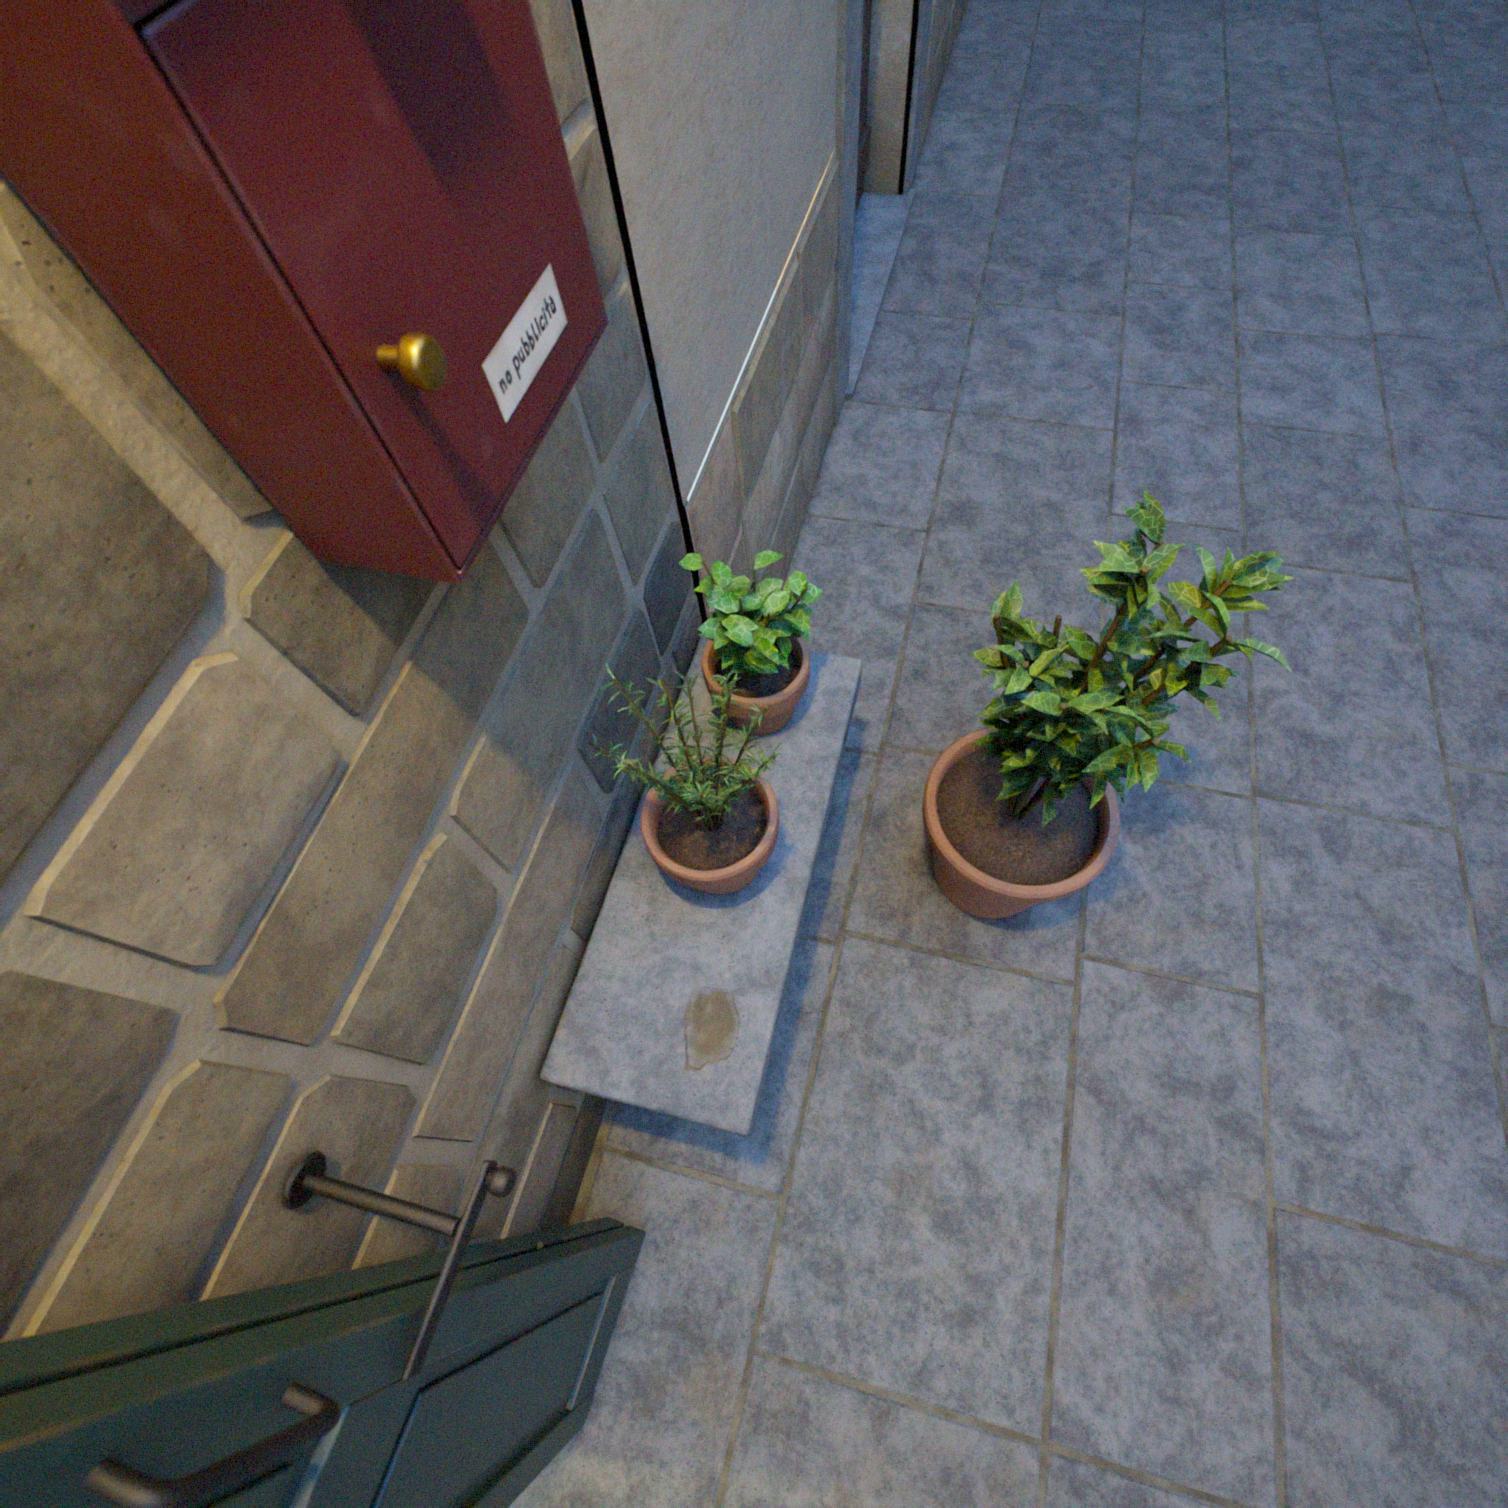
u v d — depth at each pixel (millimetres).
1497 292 2426
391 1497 603
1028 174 2881
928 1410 1201
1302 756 1695
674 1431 1201
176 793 436
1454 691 1754
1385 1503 1123
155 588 403
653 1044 1051
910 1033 1461
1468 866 1562
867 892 1597
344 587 532
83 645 372
